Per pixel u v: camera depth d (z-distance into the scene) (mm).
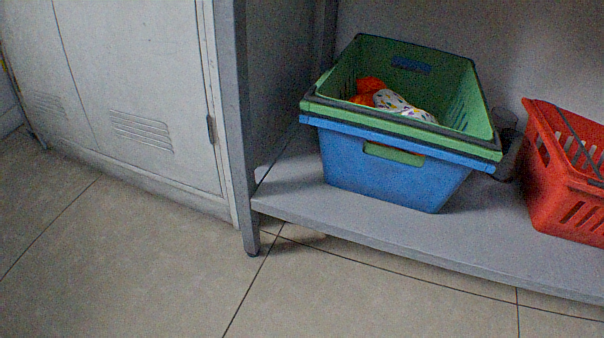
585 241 475
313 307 593
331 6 738
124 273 611
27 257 596
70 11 474
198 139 573
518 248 482
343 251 699
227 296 599
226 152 568
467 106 554
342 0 767
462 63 654
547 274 438
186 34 433
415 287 632
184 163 637
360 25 796
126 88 556
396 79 732
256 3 499
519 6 603
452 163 434
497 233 508
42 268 583
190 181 670
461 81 656
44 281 560
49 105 712
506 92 753
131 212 743
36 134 877
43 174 824
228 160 580
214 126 537
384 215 532
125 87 555
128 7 431
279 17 604
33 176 813
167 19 426
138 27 452
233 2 325
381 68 731
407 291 625
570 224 461
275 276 642
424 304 601
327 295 615
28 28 548
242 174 507
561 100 693
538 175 518
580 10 530
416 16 726
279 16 603
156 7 417
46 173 828
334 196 561
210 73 466
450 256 470
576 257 462
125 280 598
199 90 496
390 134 426
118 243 668
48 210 717
